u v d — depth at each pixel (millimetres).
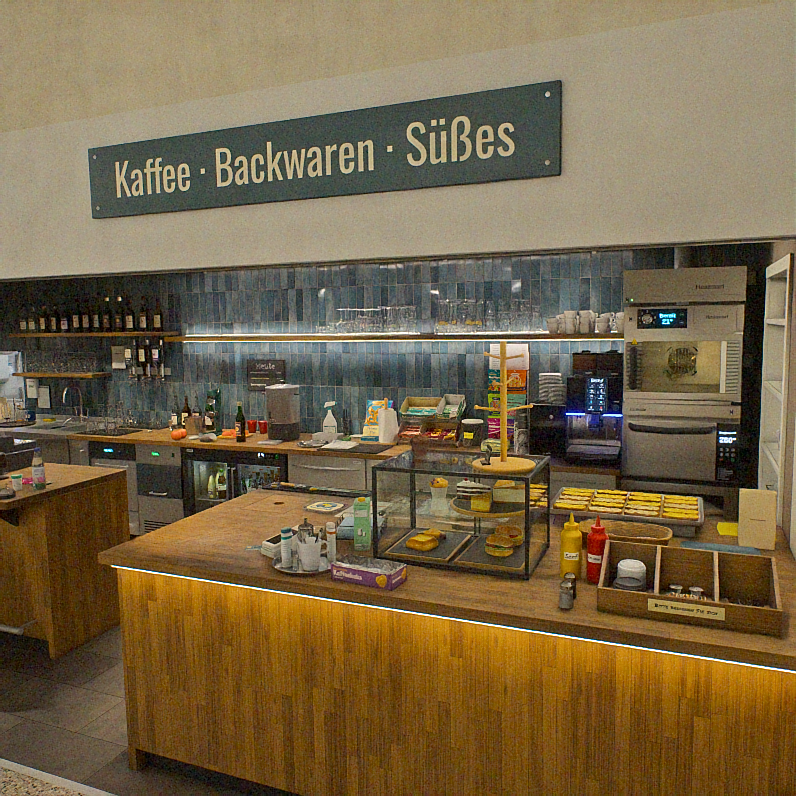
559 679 2107
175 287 5963
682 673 1967
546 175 1722
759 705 1898
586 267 4652
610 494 3121
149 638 2727
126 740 3044
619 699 2043
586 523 2761
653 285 3766
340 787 2455
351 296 5337
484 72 1770
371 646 2346
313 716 2467
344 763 2438
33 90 2351
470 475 2374
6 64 2385
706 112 1589
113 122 2236
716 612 1957
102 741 3040
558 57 1698
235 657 2573
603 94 1668
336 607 2383
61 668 3693
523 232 1775
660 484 3943
